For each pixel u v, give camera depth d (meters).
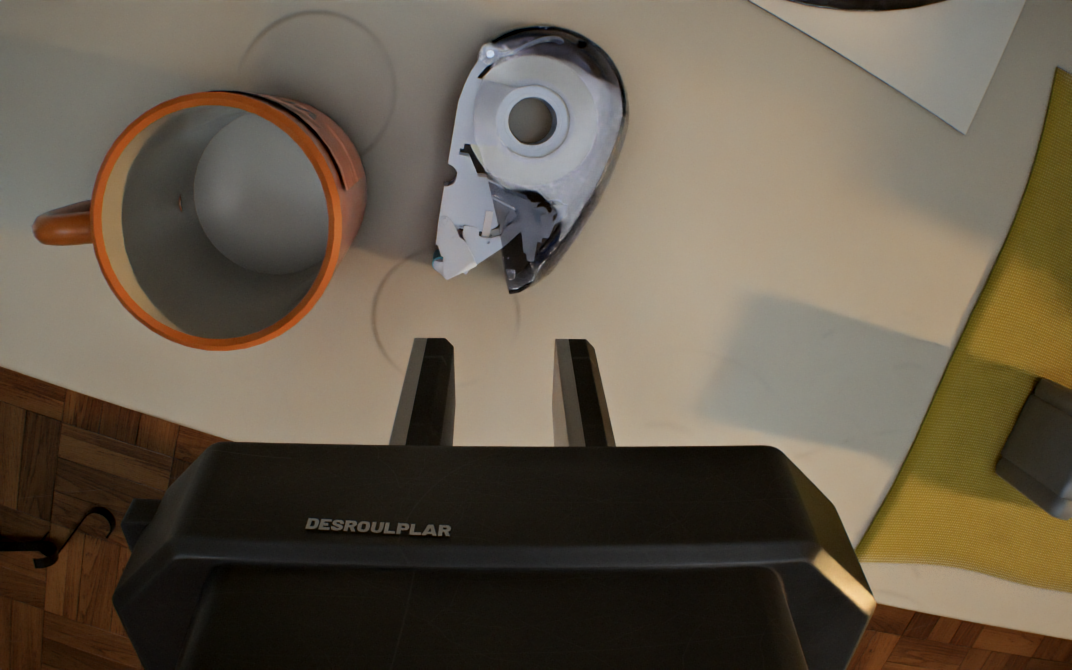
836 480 0.386
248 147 0.311
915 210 0.348
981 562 0.411
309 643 0.096
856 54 0.322
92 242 0.231
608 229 0.340
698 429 0.371
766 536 0.110
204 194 0.315
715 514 0.114
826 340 0.363
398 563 0.107
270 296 0.291
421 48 0.311
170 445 1.296
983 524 0.403
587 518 0.113
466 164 0.305
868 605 0.116
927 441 0.383
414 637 0.098
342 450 0.124
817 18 0.317
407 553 0.108
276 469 0.120
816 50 0.323
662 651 0.096
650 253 0.344
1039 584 0.422
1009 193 0.349
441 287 0.341
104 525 1.331
